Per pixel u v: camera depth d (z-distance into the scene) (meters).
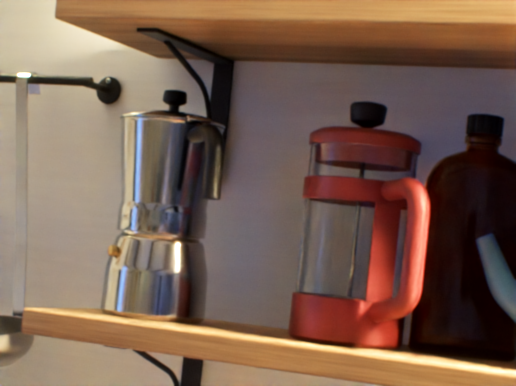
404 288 1.051
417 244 1.049
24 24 1.451
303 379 1.281
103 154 1.397
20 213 1.382
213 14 1.116
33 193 1.434
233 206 1.325
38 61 1.440
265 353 1.077
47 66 1.435
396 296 1.061
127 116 1.209
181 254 1.195
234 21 1.108
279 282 1.298
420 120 1.242
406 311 1.059
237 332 1.143
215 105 1.333
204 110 1.346
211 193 1.145
